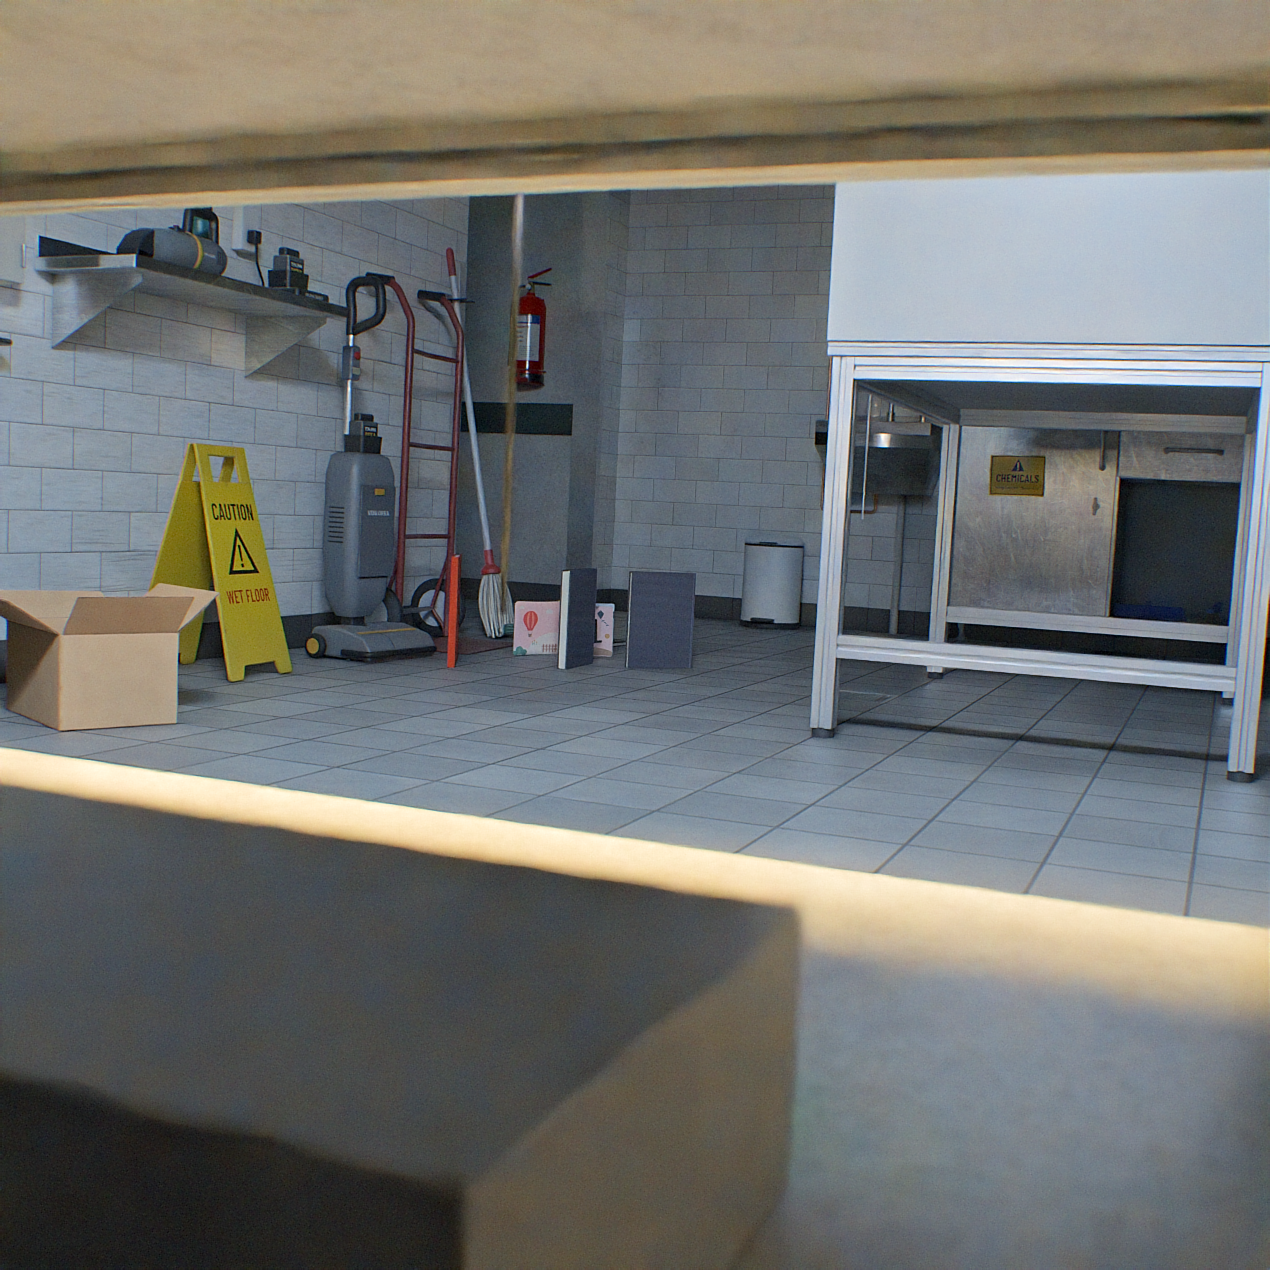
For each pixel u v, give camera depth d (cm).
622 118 103.8
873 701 380.8
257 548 372.5
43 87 103.0
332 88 100.3
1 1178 33.9
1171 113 90.2
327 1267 30.5
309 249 427.0
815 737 314.0
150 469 372.6
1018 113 93.5
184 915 46.7
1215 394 345.5
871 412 604.5
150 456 372.2
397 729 296.6
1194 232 277.5
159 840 56.4
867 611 610.9
